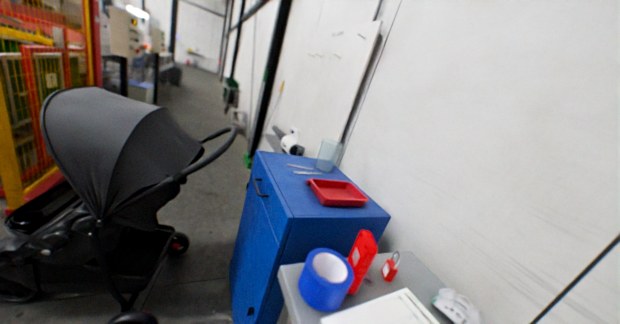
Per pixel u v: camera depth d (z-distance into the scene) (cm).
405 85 104.2
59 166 68.3
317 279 44.2
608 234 49.6
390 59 114.5
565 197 55.8
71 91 77.4
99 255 83.6
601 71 52.9
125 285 98.7
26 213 79.1
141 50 427.5
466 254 74.1
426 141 91.5
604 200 50.5
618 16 51.5
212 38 1591.3
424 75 95.7
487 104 73.3
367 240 48.3
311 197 80.4
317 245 75.7
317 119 166.0
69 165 69.0
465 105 79.4
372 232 85.2
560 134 57.8
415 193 93.5
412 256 73.7
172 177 77.0
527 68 65.2
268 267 75.1
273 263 71.5
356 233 81.4
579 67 56.1
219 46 1628.9
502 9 72.4
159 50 418.1
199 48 1587.9
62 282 91.6
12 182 131.2
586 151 53.6
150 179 76.0
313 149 166.6
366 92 129.0
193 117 449.3
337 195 87.9
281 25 282.5
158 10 1417.1
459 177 78.6
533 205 60.9
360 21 141.3
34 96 161.7
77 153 68.9
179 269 139.7
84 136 69.4
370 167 119.1
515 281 62.5
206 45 1596.0
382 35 121.8
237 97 558.2
